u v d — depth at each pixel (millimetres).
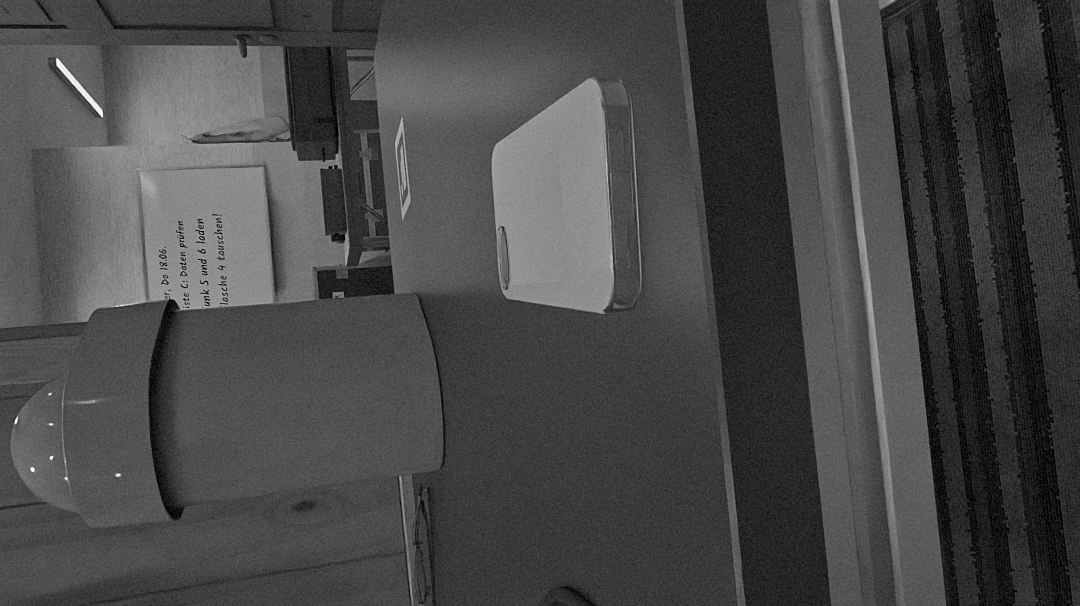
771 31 211
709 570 202
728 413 189
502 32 359
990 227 999
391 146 883
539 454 361
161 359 627
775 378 194
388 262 5306
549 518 354
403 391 651
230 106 7606
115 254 5322
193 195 5486
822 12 222
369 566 1254
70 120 6151
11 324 4631
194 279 5447
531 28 314
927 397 1133
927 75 1077
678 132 197
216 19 2147
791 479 193
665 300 214
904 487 215
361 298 746
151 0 2000
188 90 7505
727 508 190
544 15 296
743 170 194
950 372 1086
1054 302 919
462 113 467
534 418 364
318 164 5762
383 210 5231
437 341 657
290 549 1222
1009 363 989
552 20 287
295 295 5645
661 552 232
